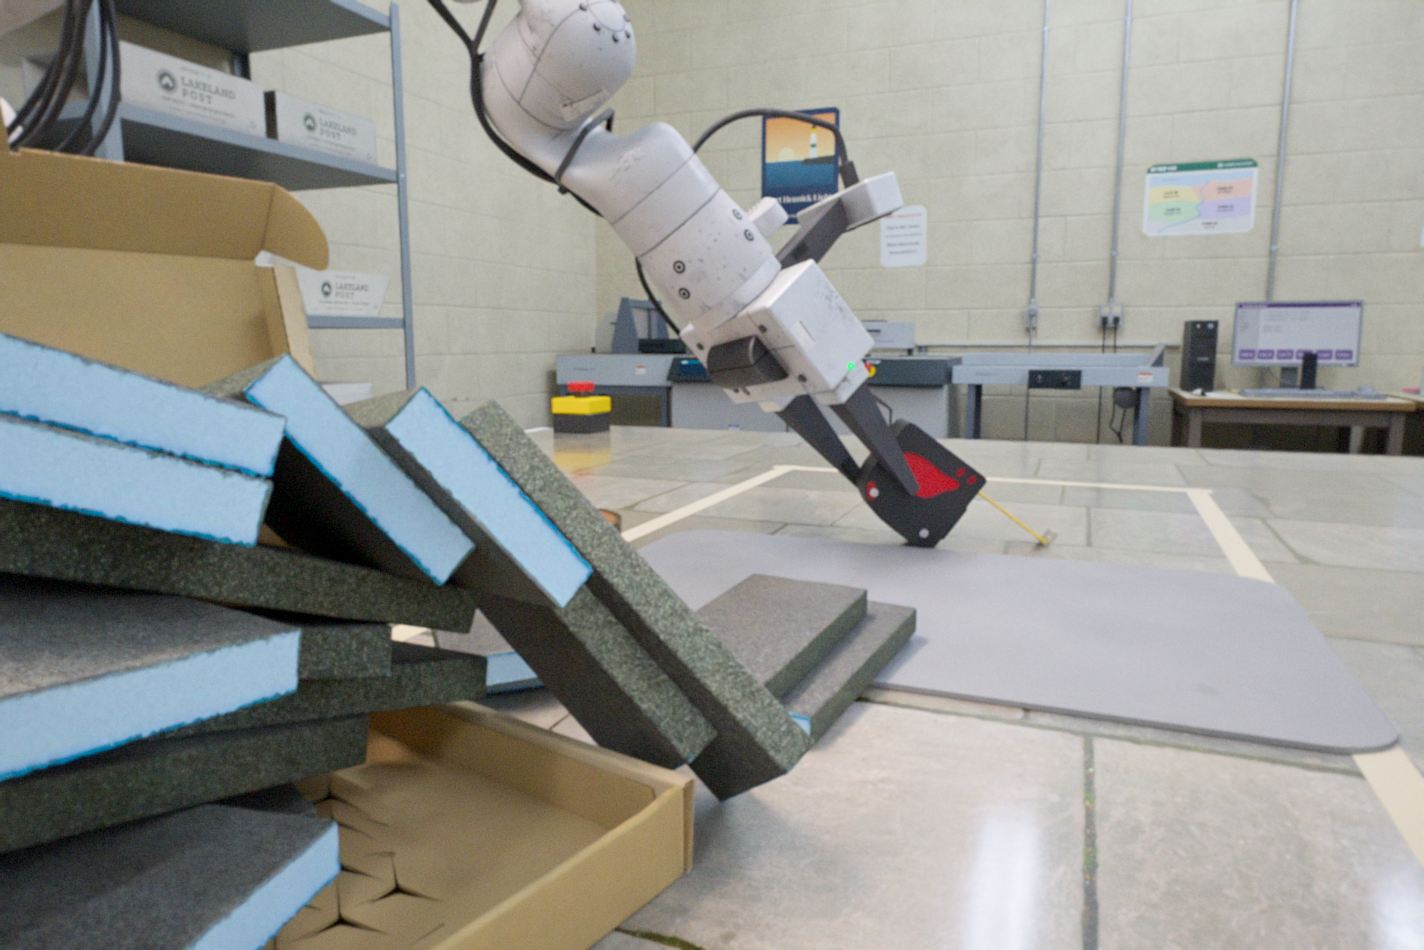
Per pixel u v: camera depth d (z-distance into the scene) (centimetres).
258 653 16.9
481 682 28.0
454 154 385.1
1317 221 377.5
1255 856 26.5
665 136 55.7
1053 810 29.0
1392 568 59.4
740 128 462.8
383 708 25.4
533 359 449.8
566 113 54.9
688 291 57.9
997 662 41.5
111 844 19.0
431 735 31.3
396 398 20.3
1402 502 83.3
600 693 27.3
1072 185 409.7
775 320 55.2
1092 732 34.8
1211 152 388.3
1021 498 85.6
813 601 41.7
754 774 26.1
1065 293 416.6
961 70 420.7
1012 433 433.1
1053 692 37.9
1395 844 27.1
